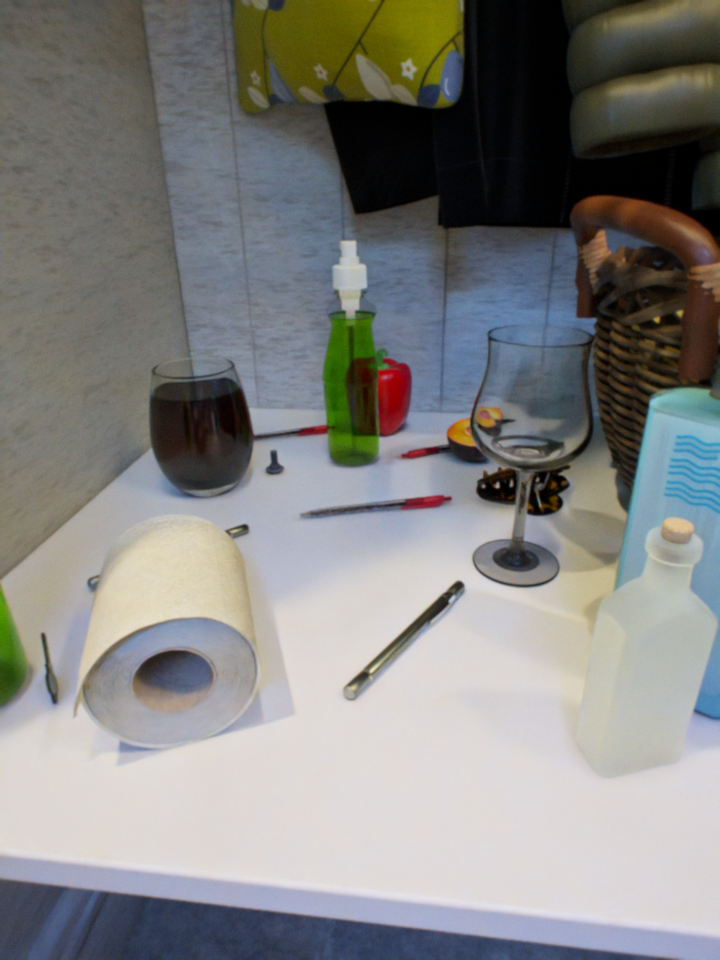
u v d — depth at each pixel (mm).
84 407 598
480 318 777
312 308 797
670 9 456
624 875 271
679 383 393
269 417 830
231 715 339
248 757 330
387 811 300
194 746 337
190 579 327
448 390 822
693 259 333
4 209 479
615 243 723
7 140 479
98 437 625
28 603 458
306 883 270
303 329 810
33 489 526
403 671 387
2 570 491
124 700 317
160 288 751
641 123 484
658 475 325
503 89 579
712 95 471
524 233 729
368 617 437
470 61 576
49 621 439
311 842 286
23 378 508
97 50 598
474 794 308
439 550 517
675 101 472
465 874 272
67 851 284
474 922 264
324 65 588
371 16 545
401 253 755
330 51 573
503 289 759
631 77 478
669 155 644
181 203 761
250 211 755
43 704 367
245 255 779
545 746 334
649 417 322
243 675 330
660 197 683
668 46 463
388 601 454
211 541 375
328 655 402
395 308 785
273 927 700
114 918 654
